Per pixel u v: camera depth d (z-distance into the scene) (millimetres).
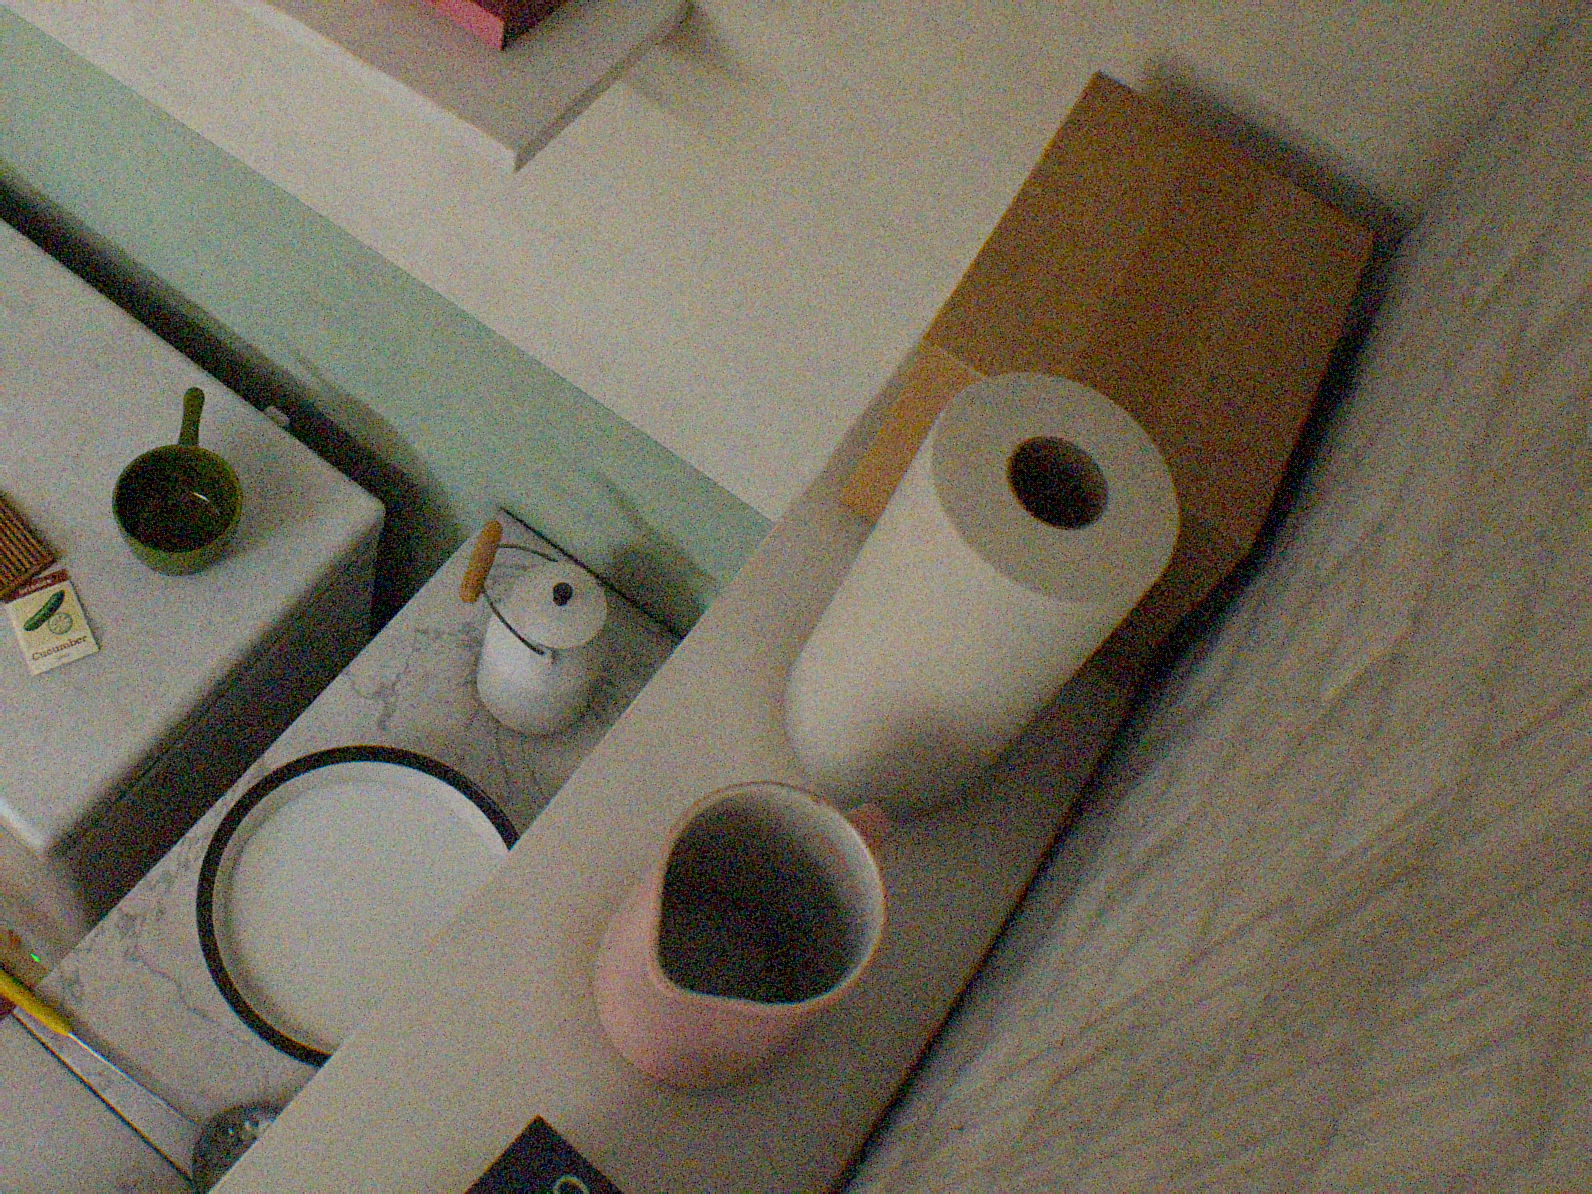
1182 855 518
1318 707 478
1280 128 880
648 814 781
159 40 1698
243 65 1621
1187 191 827
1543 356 433
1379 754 379
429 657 1709
